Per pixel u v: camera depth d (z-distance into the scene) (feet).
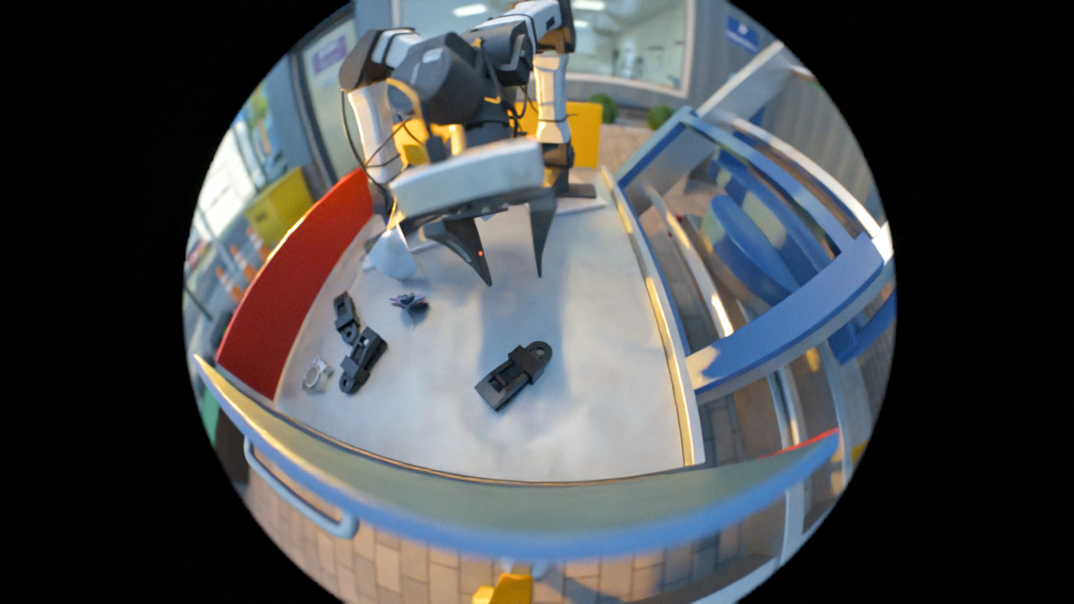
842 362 0.603
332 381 0.961
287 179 4.570
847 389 1.831
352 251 1.637
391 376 1.003
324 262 1.380
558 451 0.819
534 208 0.550
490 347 1.103
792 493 0.519
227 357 0.496
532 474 0.765
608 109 4.311
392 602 0.812
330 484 0.168
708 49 2.797
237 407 0.192
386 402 0.923
